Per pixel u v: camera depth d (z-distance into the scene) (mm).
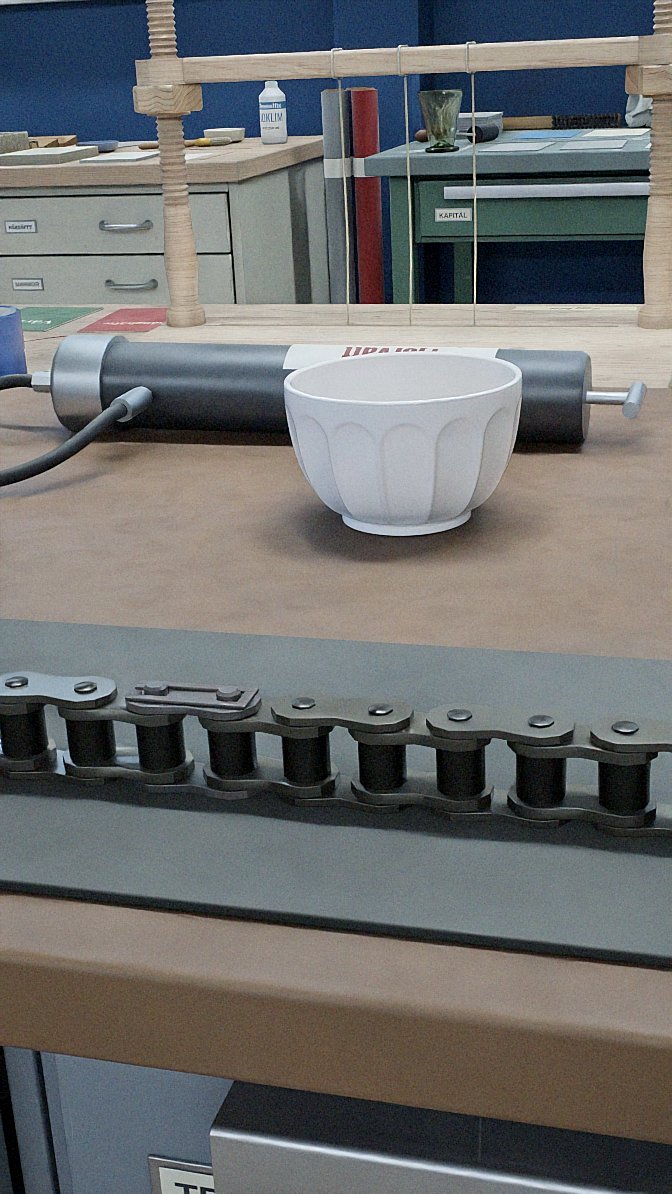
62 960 410
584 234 2873
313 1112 429
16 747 501
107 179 3033
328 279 3652
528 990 386
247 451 912
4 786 499
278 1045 398
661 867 432
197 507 805
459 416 697
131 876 441
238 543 744
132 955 409
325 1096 435
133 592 684
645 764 445
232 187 2999
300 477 852
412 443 699
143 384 934
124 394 909
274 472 864
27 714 498
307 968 400
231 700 477
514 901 418
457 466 711
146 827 468
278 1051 399
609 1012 376
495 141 3133
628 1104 374
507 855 442
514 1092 383
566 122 3397
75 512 807
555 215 2858
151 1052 411
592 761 496
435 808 465
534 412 872
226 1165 427
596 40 1234
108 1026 412
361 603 657
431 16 3510
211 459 898
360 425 698
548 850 444
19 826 473
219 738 478
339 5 3399
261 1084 441
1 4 3750
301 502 805
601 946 396
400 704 471
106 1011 410
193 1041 406
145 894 431
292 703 473
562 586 665
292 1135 420
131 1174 485
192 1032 405
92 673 586
